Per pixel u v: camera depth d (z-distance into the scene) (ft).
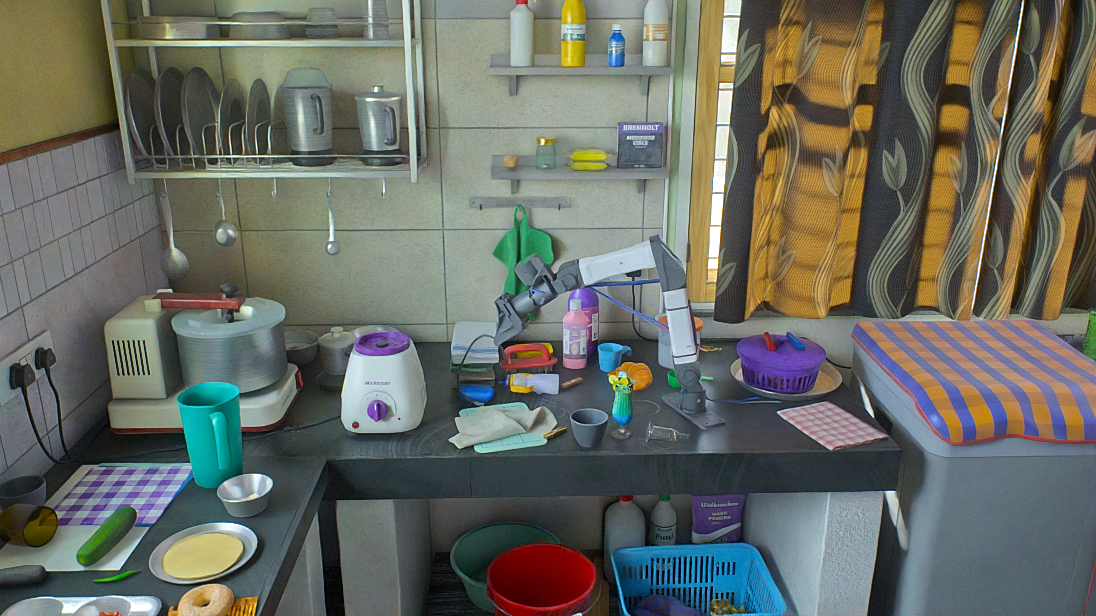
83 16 7.001
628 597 8.536
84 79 7.008
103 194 7.259
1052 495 6.945
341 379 7.695
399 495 6.670
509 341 8.896
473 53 7.988
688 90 8.174
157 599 4.890
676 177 8.447
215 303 6.890
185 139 7.859
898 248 8.303
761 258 8.527
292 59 7.951
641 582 8.513
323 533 9.575
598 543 9.737
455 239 8.542
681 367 7.098
